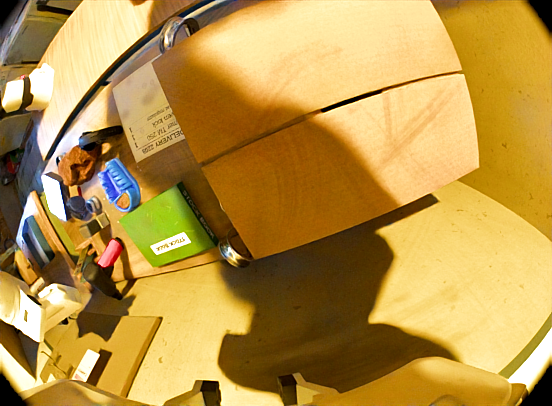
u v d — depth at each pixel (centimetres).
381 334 16.9
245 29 13.5
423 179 17.9
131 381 16.8
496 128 17.3
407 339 14.6
